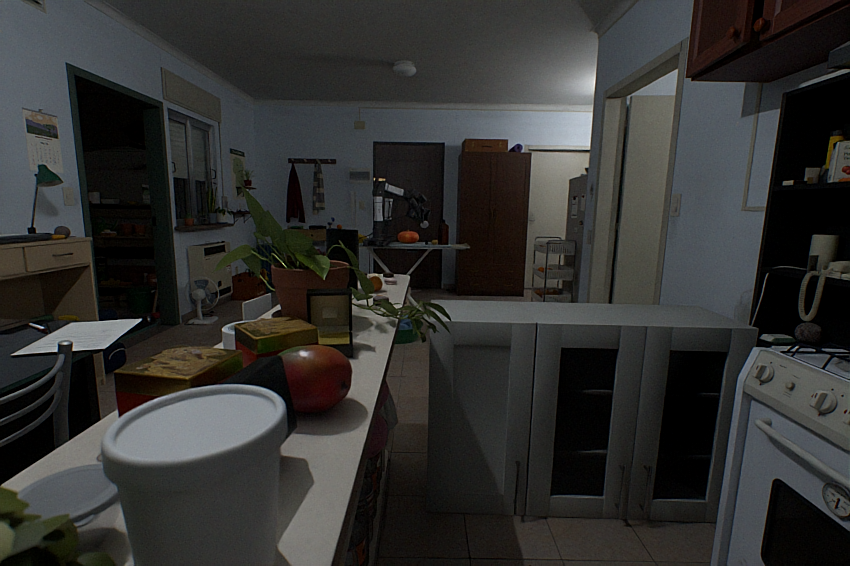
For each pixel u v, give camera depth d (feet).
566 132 19.369
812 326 4.670
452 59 13.498
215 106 15.616
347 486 1.352
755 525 3.200
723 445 5.060
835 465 2.593
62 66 9.093
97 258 16.011
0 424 2.538
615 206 11.020
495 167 17.879
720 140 6.487
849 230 4.481
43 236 7.469
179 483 0.805
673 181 7.688
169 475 0.799
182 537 0.847
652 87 10.854
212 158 15.840
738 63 4.891
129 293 14.677
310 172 19.672
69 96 9.275
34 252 7.265
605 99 10.576
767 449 3.101
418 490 5.758
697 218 6.999
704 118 6.865
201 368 1.618
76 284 8.595
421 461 6.422
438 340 4.955
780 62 4.836
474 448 5.193
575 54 12.894
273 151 19.521
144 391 1.568
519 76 15.091
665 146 10.566
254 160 19.492
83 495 1.068
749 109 5.918
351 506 1.329
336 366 1.775
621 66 9.799
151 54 12.040
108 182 16.389
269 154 19.543
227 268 15.785
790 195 4.677
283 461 1.479
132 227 16.228
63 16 9.098
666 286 7.854
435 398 5.078
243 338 2.139
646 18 8.723
